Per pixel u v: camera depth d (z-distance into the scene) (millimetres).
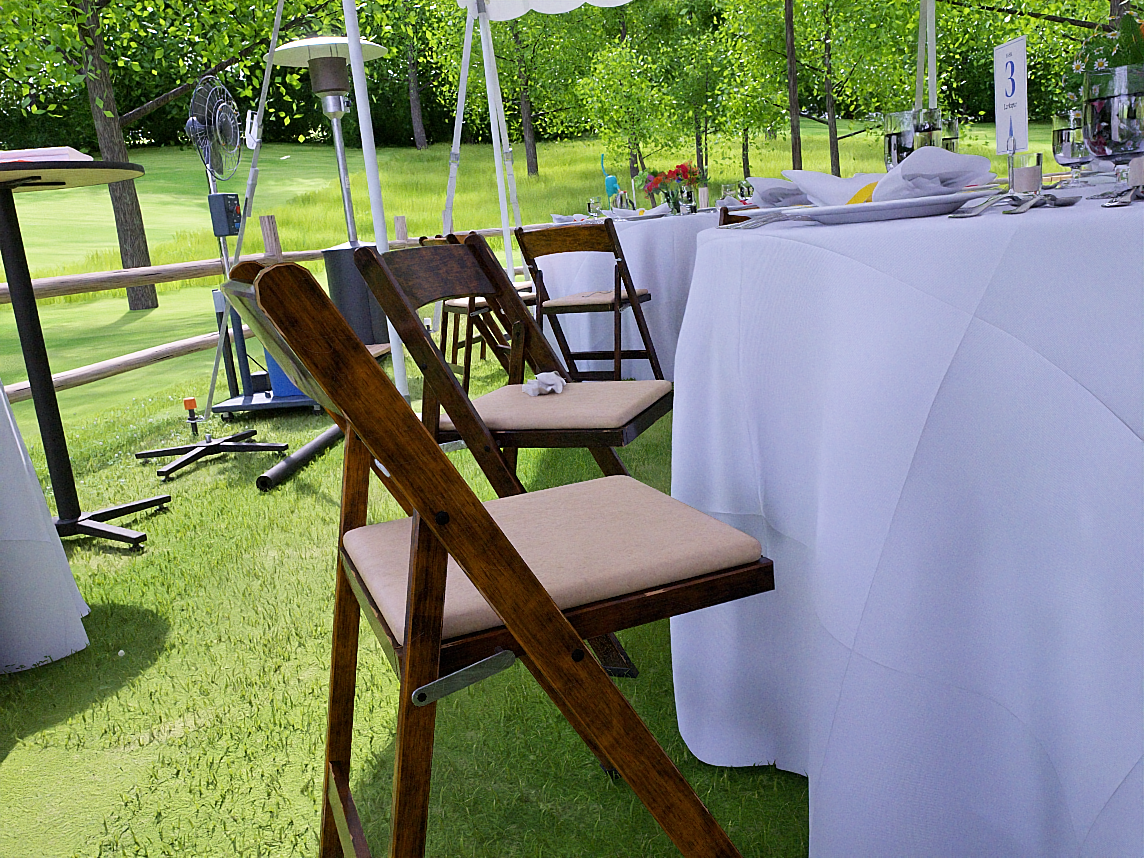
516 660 1789
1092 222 832
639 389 1870
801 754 1338
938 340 937
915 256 949
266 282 716
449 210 7119
